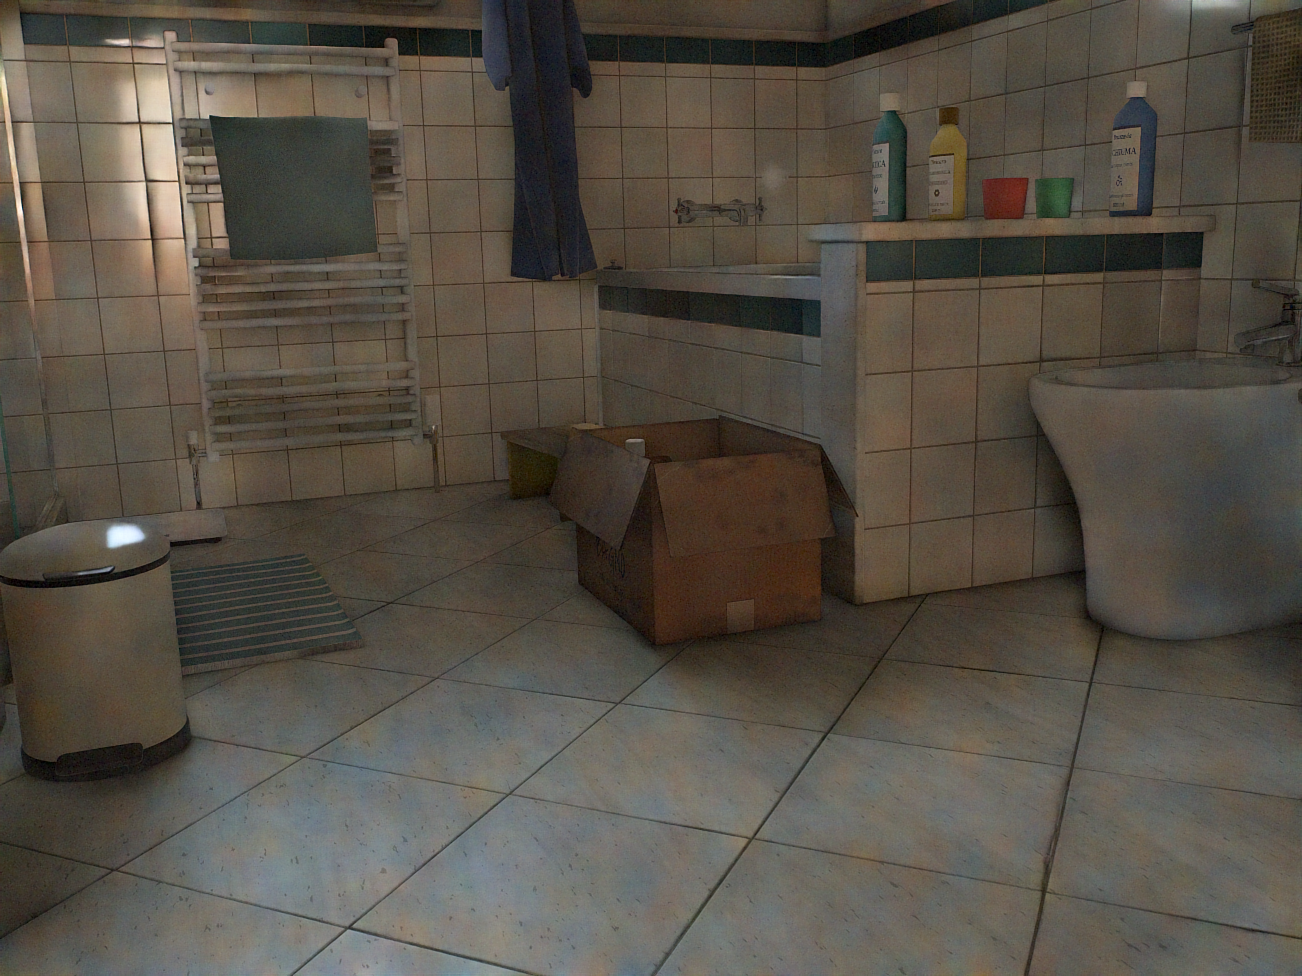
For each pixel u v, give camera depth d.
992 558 2.178
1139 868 1.204
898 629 1.956
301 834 1.322
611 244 3.289
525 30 2.843
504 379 3.246
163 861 1.271
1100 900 1.150
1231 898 1.146
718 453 2.324
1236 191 2.149
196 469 2.923
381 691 1.744
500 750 1.528
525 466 3.037
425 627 2.034
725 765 1.465
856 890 1.177
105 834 1.335
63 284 2.820
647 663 1.829
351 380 3.099
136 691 1.479
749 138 3.381
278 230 2.862
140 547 1.475
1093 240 2.136
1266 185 2.088
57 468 2.886
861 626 1.976
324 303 2.945
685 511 1.846
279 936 1.125
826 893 1.174
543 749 1.528
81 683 1.444
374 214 3.048
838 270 2.024
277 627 2.017
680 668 1.803
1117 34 2.377
